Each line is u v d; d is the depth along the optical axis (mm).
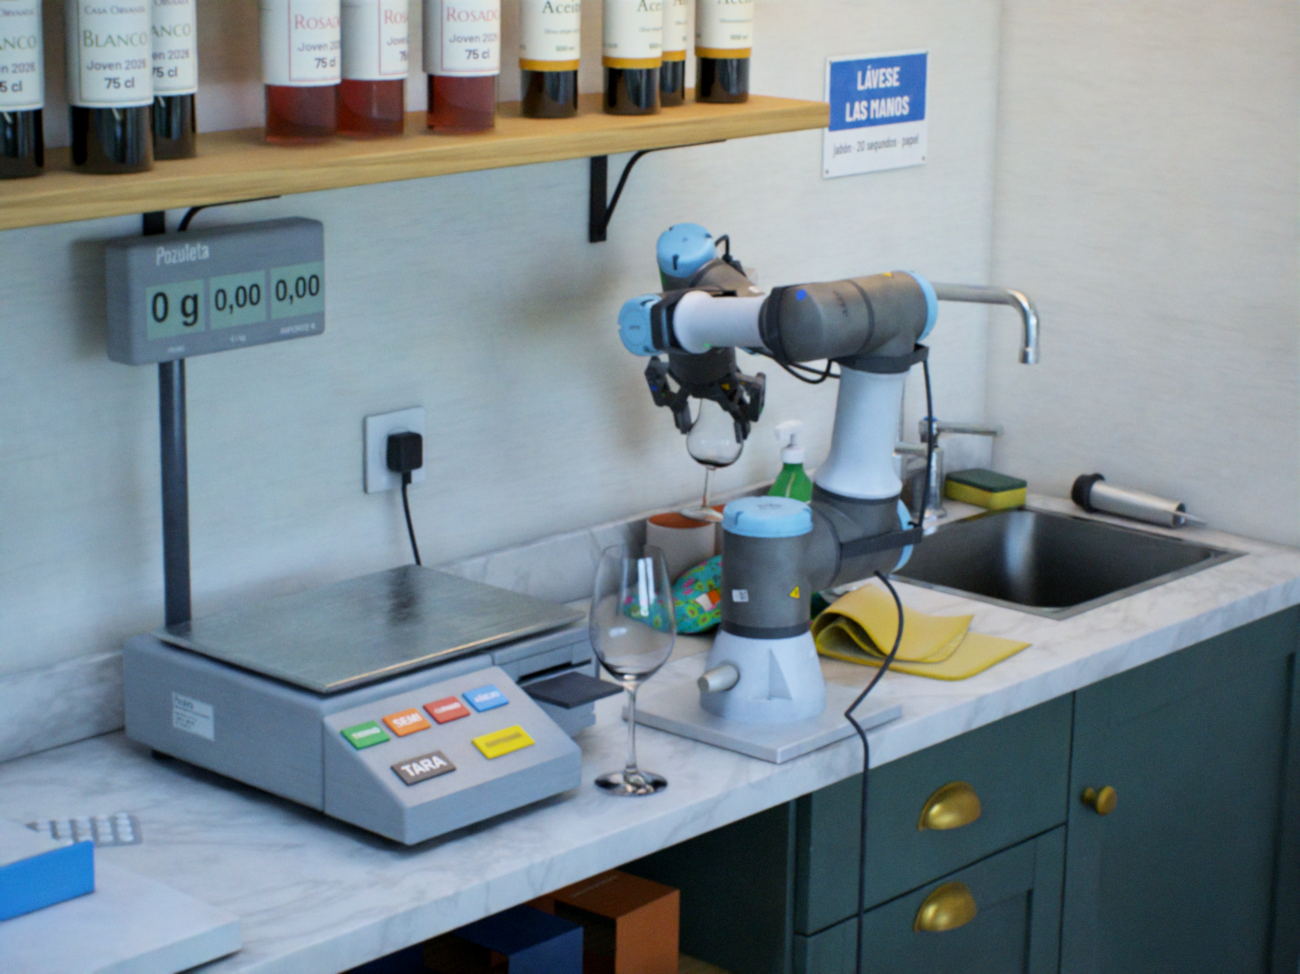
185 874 2488
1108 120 3694
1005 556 3768
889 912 2991
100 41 2488
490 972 2944
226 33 2831
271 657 2658
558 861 2555
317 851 2546
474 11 2786
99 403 2794
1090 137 3717
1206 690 3417
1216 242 3617
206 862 2516
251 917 2397
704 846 2952
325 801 2589
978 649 3154
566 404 3289
